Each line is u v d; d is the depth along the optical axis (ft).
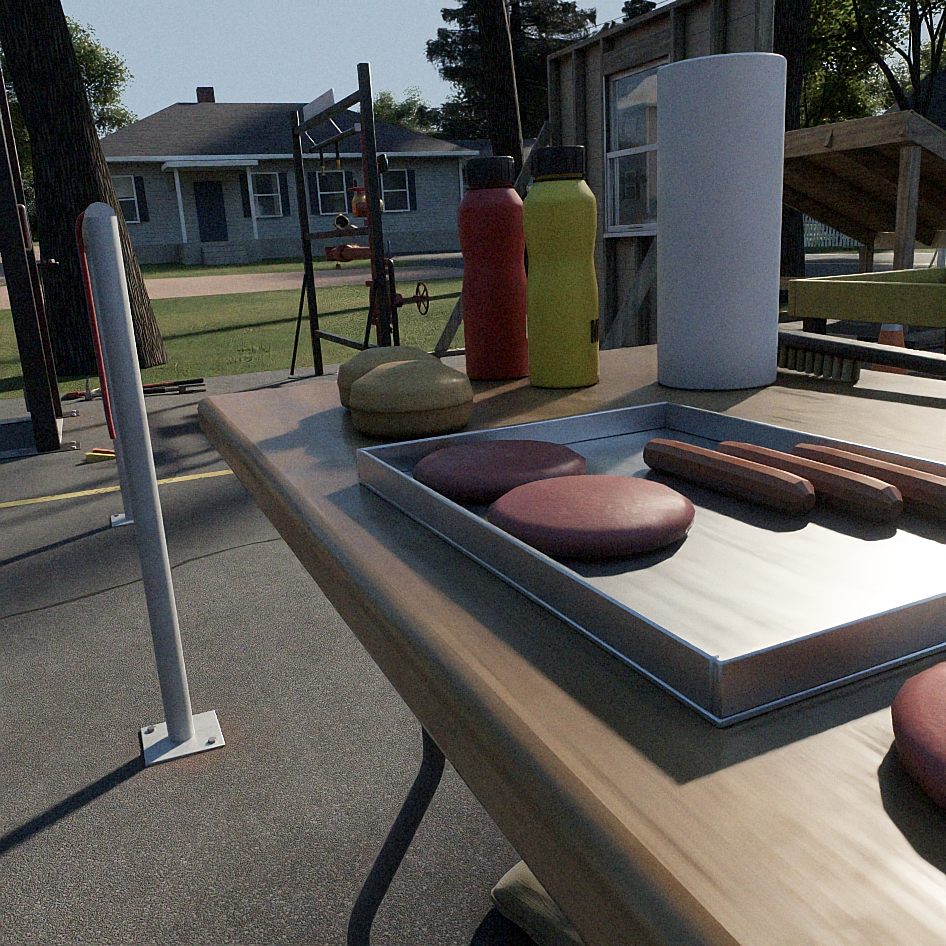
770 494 1.466
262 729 5.573
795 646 0.895
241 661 6.511
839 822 0.730
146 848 4.517
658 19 18.626
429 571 1.333
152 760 5.266
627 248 20.993
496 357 3.011
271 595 7.717
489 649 1.070
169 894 4.183
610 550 1.289
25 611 7.669
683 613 1.116
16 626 7.363
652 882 0.683
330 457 2.083
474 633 1.116
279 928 3.936
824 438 1.705
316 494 1.779
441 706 1.024
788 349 2.853
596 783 0.800
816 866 0.682
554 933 3.582
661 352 2.742
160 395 19.010
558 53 21.928
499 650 1.066
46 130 21.738
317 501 1.730
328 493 1.782
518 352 3.029
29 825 4.754
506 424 2.337
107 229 4.683
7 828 4.739
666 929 0.646
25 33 21.002
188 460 12.911
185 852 4.470
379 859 3.017
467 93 158.217
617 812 0.758
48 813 4.848
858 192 23.970
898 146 20.441
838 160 22.424
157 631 5.257
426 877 4.200
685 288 2.596
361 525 1.568
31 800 4.973
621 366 3.211
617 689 0.961
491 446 1.829
